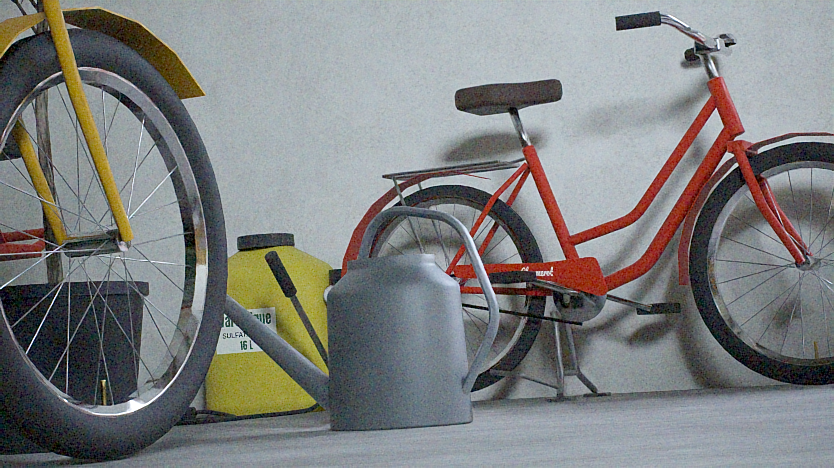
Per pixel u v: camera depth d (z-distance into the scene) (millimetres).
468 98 3555
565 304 3461
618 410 2705
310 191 4119
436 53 3974
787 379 3269
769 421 2034
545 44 3846
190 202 2354
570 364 3786
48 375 2544
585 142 3791
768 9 3610
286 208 4149
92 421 2085
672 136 3697
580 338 3778
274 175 4169
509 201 3619
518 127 3563
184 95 2371
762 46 3612
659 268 3699
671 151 3697
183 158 2338
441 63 3967
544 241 3827
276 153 4169
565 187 3809
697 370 3650
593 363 3761
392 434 2365
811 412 2199
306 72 4138
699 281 3353
